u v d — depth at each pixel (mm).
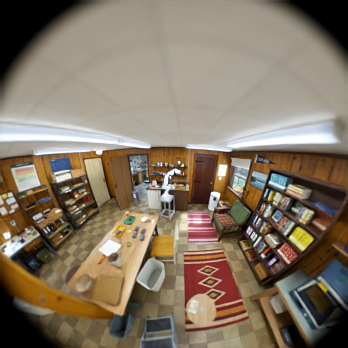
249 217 1675
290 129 305
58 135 311
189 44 82
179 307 651
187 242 1806
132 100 287
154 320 409
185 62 130
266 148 1104
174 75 176
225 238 1872
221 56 101
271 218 1049
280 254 678
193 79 191
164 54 106
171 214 2603
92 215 2182
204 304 594
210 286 920
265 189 1177
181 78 189
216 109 369
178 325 435
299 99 124
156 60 121
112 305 320
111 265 671
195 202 3458
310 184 577
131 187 3243
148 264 999
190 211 2989
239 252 1460
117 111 356
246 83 164
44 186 917
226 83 187
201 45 83
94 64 83
